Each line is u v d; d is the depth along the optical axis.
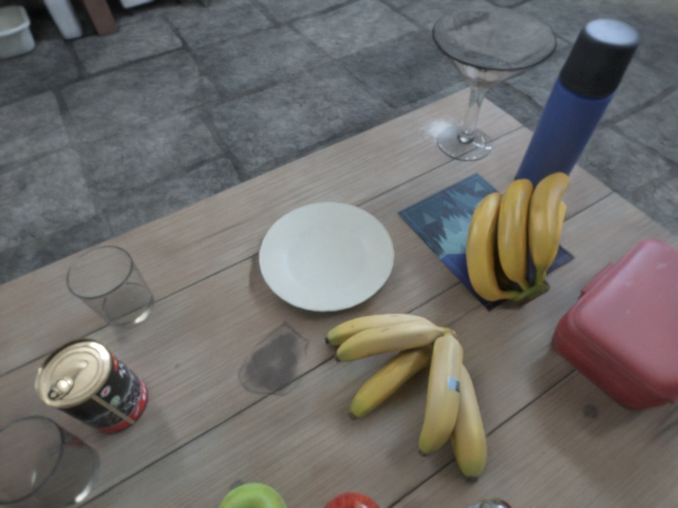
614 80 0.545
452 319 0.599
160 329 0.599
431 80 2.217
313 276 0.639
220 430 0.520
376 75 2.252
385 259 0.640
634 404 0.500
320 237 0.681
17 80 2.290
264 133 2.001
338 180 0.760
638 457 0.494
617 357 0.488
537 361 0.562
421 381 0.550
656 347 0.492
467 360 0.565
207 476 0.491
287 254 0.662
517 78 2.214
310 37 2.486
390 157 0.792
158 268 0.659
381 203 0.727
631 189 1.755
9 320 0.612
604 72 0.535
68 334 0.597
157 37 2.519
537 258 0.555
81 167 1.894
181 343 0.587
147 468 0.497
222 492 0.482
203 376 0.559
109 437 0.518
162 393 0.547
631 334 0.502
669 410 0.523
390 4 2.703
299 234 0.683
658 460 0.492
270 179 0.765
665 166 1.826
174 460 0.502
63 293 0.636
